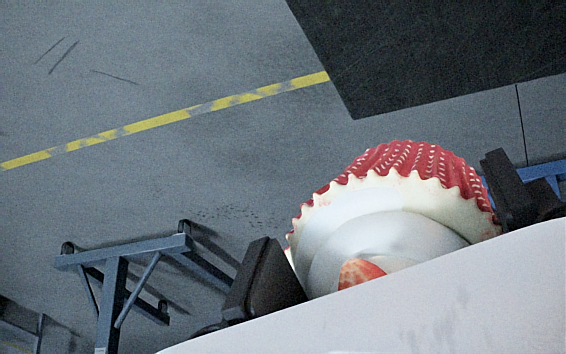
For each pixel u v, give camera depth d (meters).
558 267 0.078
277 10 1.753
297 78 2.009
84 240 3.088
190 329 4.310
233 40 1.861
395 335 0.081
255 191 2.634
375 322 0.086
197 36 1.846
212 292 3.663
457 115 2.159
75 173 2.530
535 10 0.549
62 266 2.998
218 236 3.009
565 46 0.588
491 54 0.604
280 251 0.175
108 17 1.773
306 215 0.178
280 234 2.979
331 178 2.536
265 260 0.162
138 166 2.477
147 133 2.281
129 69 1.974
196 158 2.422
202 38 1.854
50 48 1.882
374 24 0.575
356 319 0.089
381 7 0.556
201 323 4.183
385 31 0.582
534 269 0.080
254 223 2.885
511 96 2.058
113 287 2.775
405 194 0.164
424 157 0.188
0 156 2.423
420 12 0.559
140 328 4.336
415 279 0.092
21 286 3.706
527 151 2.344
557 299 0.072
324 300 0.099
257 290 0.149
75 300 3.879
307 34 0.589
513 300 0.076
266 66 1.962
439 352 0.073
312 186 2.592
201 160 2.434
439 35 0.584
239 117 2.194
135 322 4.219
